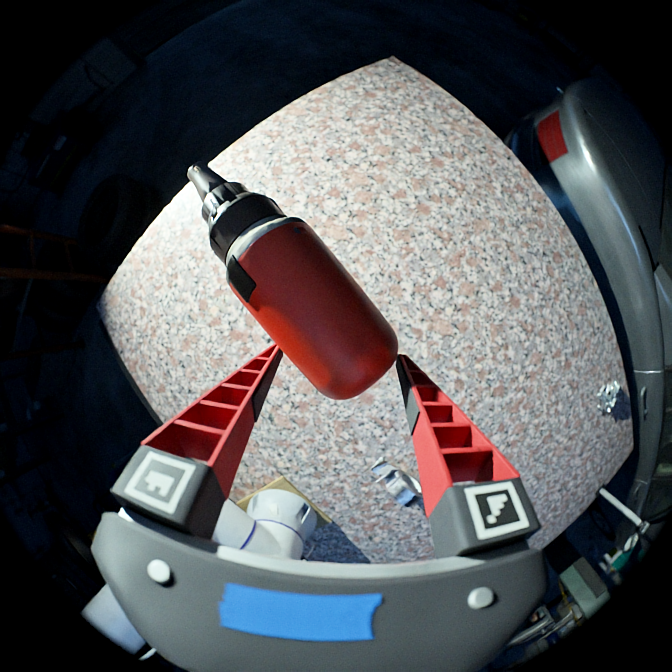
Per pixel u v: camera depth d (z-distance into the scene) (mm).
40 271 796
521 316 577
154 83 1407
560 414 588
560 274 558
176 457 67
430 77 1310
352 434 623
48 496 1762
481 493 62
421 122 548
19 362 1814
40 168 1010
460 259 576
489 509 57
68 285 1073
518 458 605
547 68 1121
